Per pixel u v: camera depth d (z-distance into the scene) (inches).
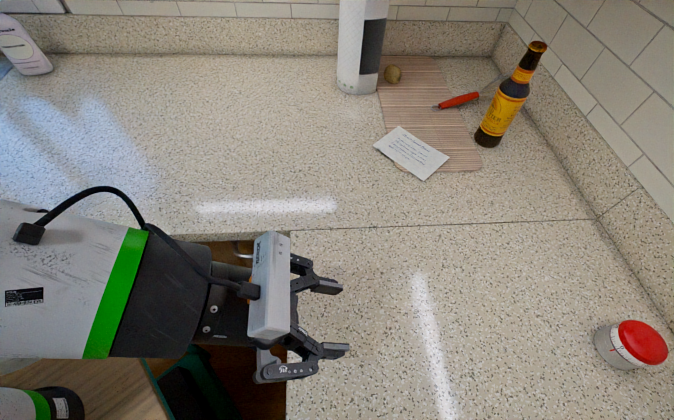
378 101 32.13
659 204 20.49
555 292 20.82
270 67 34.82
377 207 24.22
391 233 22.90
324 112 30.67
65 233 8.17
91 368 22.67
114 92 30.91
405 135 28.92
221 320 10.20
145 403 21.60
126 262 8.59
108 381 22.25
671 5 19.43
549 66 29.55
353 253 21.79
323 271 20.90
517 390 17.32
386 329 18.90
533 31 31.51
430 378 17.46
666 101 19.88
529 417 16.61
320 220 23.26
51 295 7.48
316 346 12.41
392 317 19.34
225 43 34.82
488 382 17.49
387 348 18.27
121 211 22.88
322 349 12.50
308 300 19.70
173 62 34.47
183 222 22.59
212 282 8.74
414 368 17.72
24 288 7.23
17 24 28.63
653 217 20.46
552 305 20.28
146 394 21.90
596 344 18.76
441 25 34.93
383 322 19.13
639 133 21.60
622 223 22.55
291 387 16.89
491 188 25.92
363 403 16.61
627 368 17.74
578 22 26.19
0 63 32.66
